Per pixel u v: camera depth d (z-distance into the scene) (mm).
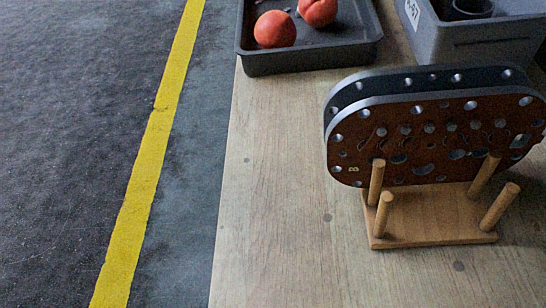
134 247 707
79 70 1125
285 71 684
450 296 406
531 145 426
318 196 508
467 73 398
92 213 770
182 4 1336
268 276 442
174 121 929
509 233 446
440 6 727
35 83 1103
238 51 652
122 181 818
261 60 663
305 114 616
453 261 430
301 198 509
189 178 805
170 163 839
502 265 422
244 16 755
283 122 609
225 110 937
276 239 473
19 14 1416
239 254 464
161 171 826
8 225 772
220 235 484
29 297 663
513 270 417
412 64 673
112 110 983
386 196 381
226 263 458
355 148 426
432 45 585
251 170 550
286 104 637
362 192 490
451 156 447
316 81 669
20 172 868
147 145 884
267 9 849
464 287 410
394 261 438
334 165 451
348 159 442
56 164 874
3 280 691
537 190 480
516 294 400
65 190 818
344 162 446
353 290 421
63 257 709
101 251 709
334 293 421
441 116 386
